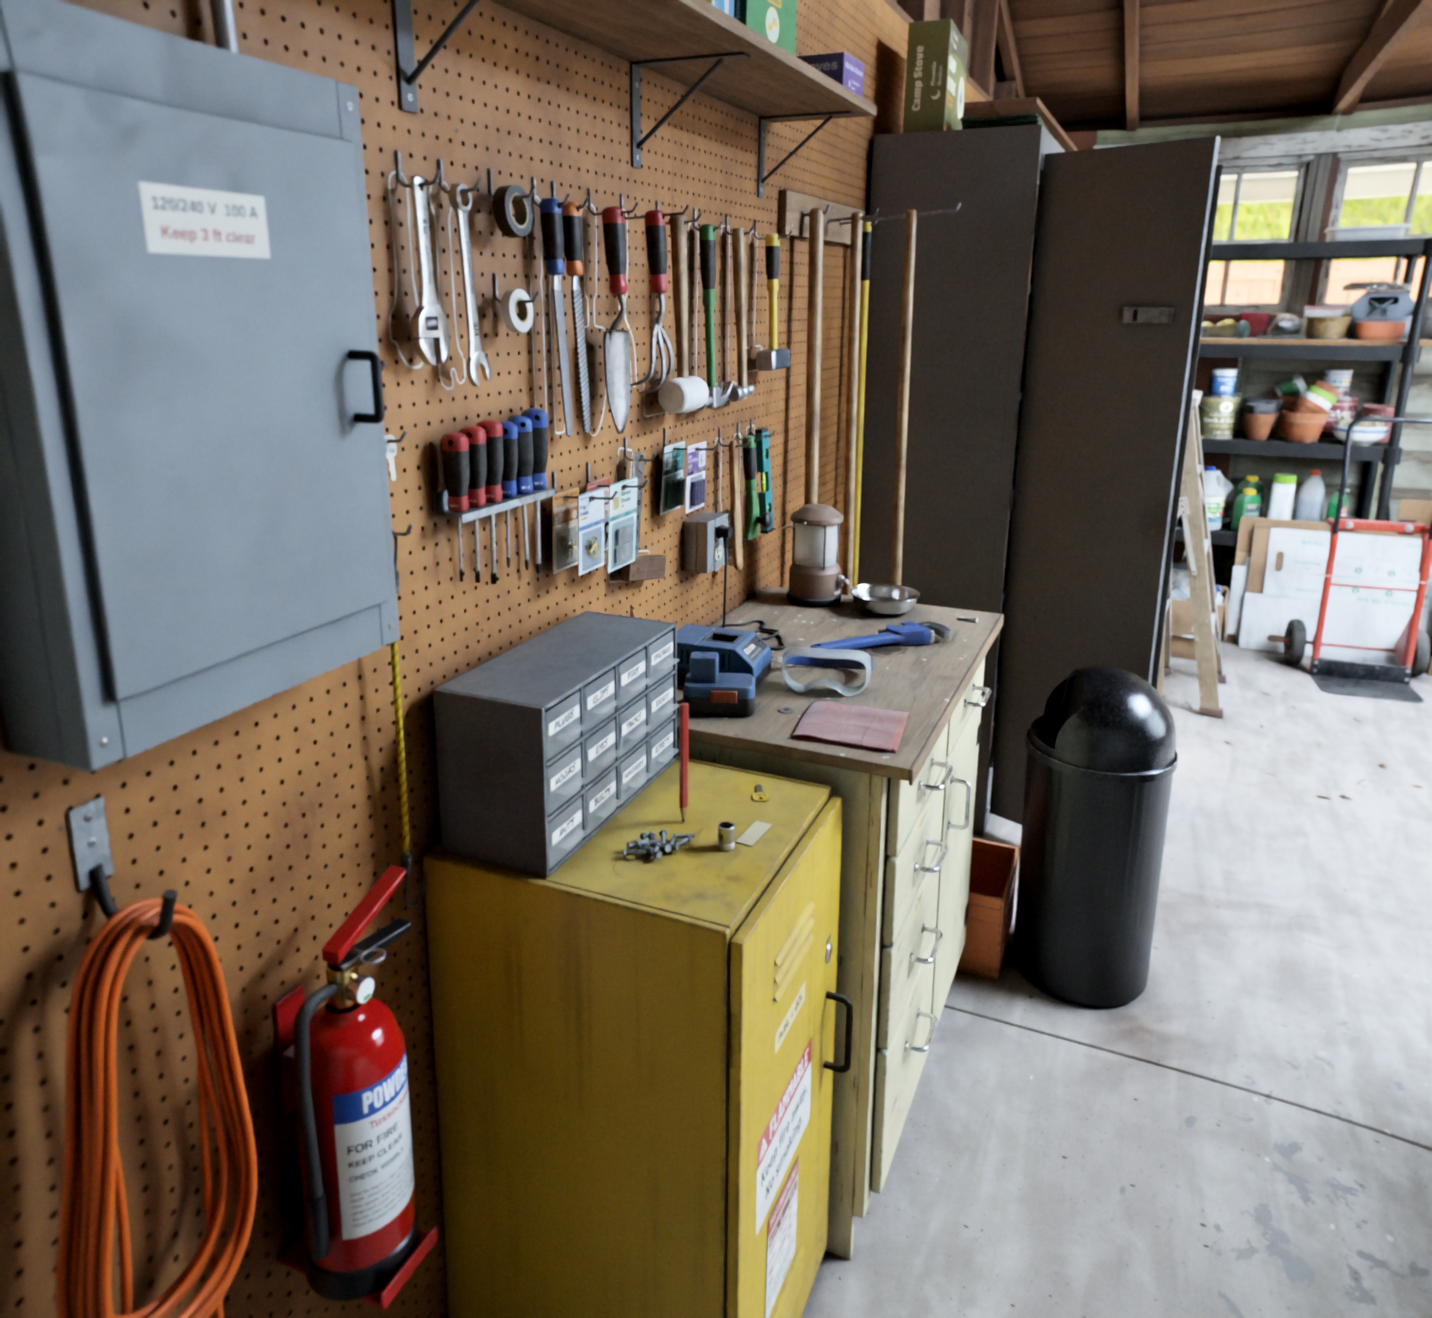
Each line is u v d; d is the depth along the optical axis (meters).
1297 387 5.046
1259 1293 1.786
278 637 0.978
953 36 2.817
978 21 4.325
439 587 1.356
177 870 1.034
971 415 2.923
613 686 1.431
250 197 0.898
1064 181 2.711
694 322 1.979
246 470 0.924
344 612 1.053
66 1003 0.944
